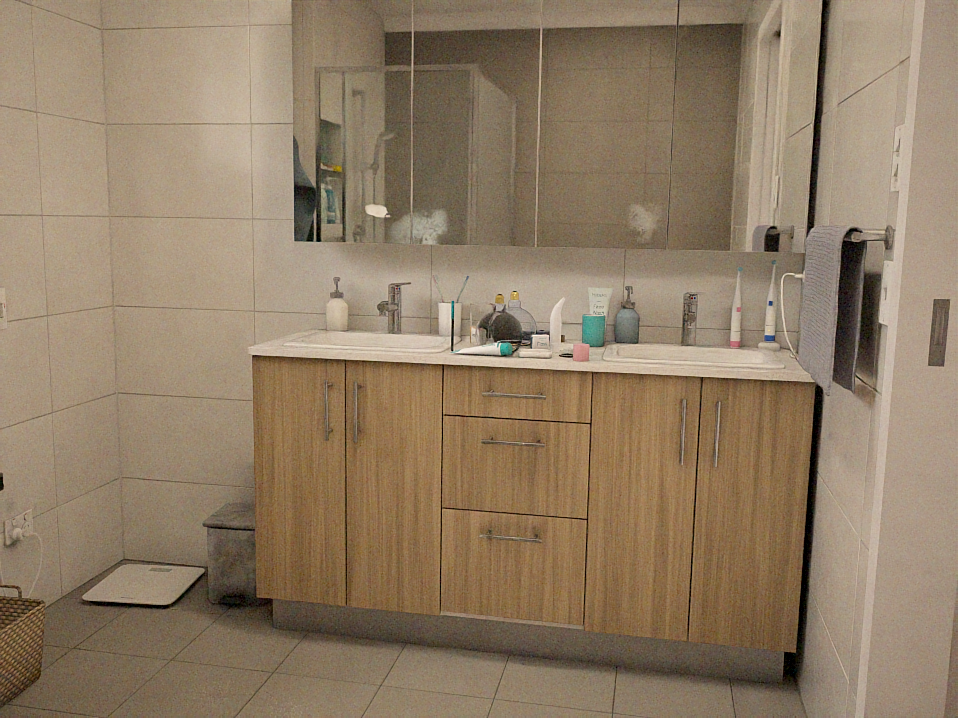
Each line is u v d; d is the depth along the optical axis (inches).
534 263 110.58
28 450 107.28
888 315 64.17
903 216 60.97
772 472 90.63
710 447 91.50
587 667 99.13
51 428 111.24
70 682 94.09
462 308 113.13
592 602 96.23
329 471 100.10
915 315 60.99
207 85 115.65
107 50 117.65
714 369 89.66
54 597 113.27
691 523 92.96
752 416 90.25
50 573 112.30
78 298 115.20
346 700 91.48
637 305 108.82
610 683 95.77
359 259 114.89
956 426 61.46
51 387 110.86
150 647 102.03
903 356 61.50
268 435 100.95
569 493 95.06
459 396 95.95
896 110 66.04
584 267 109.46
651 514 93.65
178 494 124.71
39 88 106.25
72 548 116.32
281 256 116.90
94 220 117.74
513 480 96.07
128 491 126.19
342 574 101.54
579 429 93.89
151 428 124.10
